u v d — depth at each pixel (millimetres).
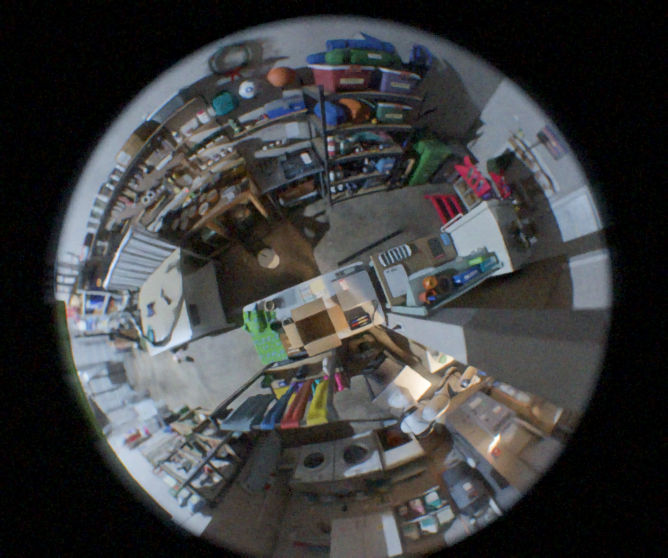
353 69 284
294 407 602
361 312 1284
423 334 717
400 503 552
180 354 2056
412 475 978
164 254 1193
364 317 1277
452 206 2081
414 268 1134
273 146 1213
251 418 545
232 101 432
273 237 2123
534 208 780
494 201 628
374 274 1843
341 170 1492
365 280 1260
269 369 1196
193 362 2038
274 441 1674
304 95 680
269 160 1381
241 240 2110
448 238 1112
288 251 2100
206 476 526
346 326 1159
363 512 594
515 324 219
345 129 892
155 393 2008
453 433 1152
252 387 1985
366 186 1959
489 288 817
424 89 536
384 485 934
